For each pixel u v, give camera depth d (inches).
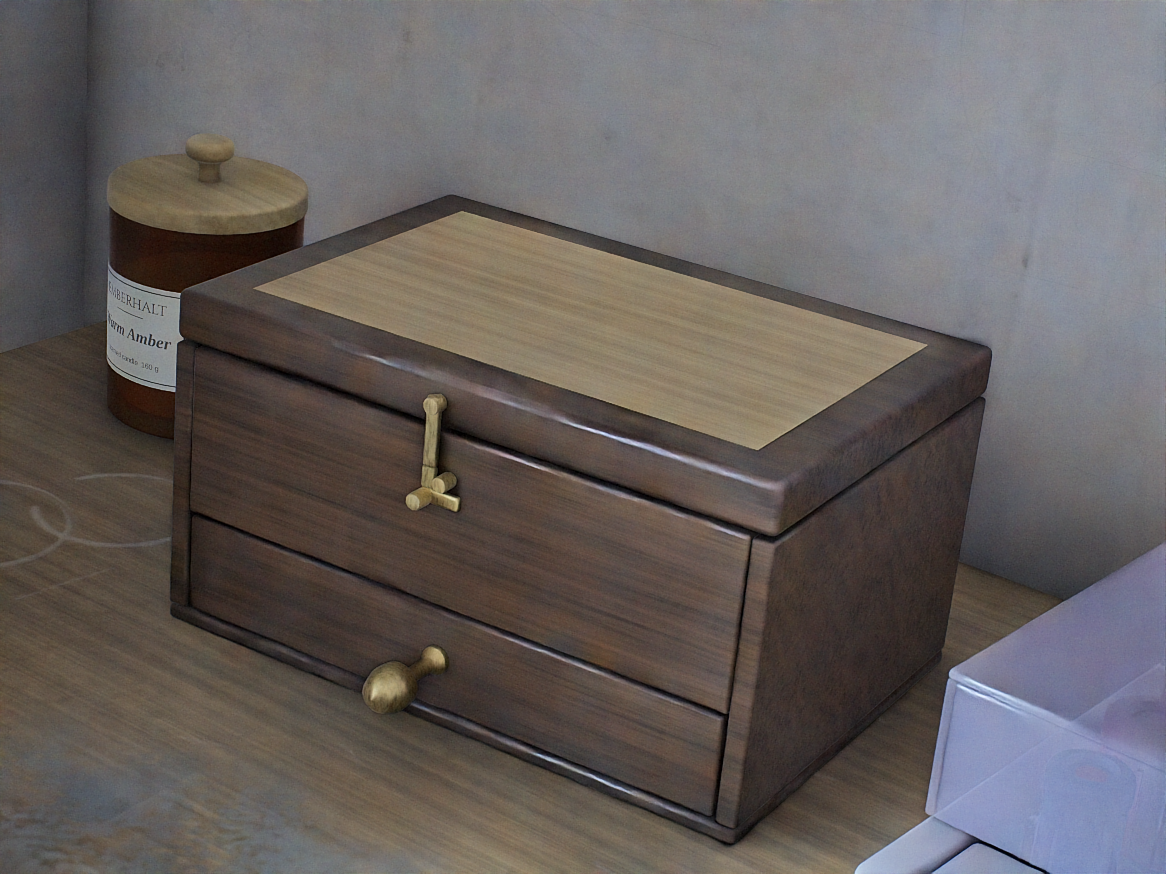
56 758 29.72
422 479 29.97
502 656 30.34
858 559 30.17
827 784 30.89
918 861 24.86
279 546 31.94
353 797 29.53
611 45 39.66
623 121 39.93
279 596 32.12
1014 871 24.86
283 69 44.13
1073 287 35.89
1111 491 36.43
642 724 29.46
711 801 29.25
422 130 42.56
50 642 32.41
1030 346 36.58
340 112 43.59
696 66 38.79
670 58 39.04
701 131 39.07
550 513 29.27
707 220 39.47
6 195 46.49
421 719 31.44
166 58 45.84
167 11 45.49
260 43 44.30
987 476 37.64
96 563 34.69
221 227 37.46
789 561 28.20
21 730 30.25
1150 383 35.57
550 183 41.19
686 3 38.58
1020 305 36.49
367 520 30.89
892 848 25.05
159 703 31.19
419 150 42.72
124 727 30.55
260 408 31.32
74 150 47.61
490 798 29.81
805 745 30.43
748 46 38.11
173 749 30.17
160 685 31.62
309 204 44.66
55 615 33.13
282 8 43.74
